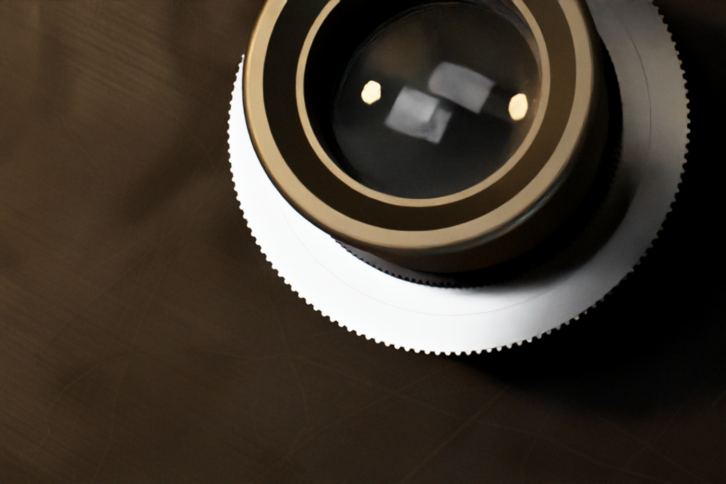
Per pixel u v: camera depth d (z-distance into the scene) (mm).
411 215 182
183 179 246
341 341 236
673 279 231
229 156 246
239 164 213
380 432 231
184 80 250
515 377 231
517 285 204
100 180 248
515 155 183
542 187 179
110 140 249
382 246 180
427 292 205
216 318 239
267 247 210
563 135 180
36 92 253
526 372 231
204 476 233
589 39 183
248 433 234
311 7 191
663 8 242
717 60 239
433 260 188
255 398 235
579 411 228
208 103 248
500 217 179
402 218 182
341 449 232
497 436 229
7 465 238
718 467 223
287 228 210
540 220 188
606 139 203
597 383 229
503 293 204
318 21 191
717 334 228
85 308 243
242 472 233
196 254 242
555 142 180
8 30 257
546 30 186
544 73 185
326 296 207
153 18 253
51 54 254
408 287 206
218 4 252
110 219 246
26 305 244
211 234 243
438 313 204
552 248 201
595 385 229
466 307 204
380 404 232
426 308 205
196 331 239
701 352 228
